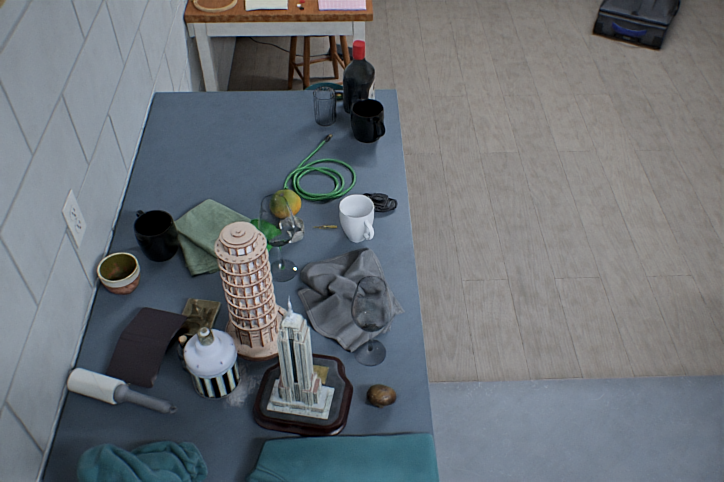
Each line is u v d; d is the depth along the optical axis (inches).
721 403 92.58
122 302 63.32
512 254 110.19
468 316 101.78
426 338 99.03
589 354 97.57
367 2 104.96
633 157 126.75
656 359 97.15
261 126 81.06
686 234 113.70
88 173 63.21
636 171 124.14
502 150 127.59
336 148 78.54
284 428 54.58
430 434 53.23
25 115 50.95
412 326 61.94
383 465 51.58
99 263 65.53
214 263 66.43
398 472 51.24
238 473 52.48
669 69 146.38
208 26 103.95
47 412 53.61
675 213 117.00
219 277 65.48
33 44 52.51
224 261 52.67
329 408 54.75
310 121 81.83
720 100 139.11
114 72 70.96
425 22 157.99
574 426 90.00
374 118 76.51
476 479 84.98
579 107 136.87
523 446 88.01
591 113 135.60
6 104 48.12
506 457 86.97
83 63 62.54
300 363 50.19
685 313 102.70
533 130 131.73
